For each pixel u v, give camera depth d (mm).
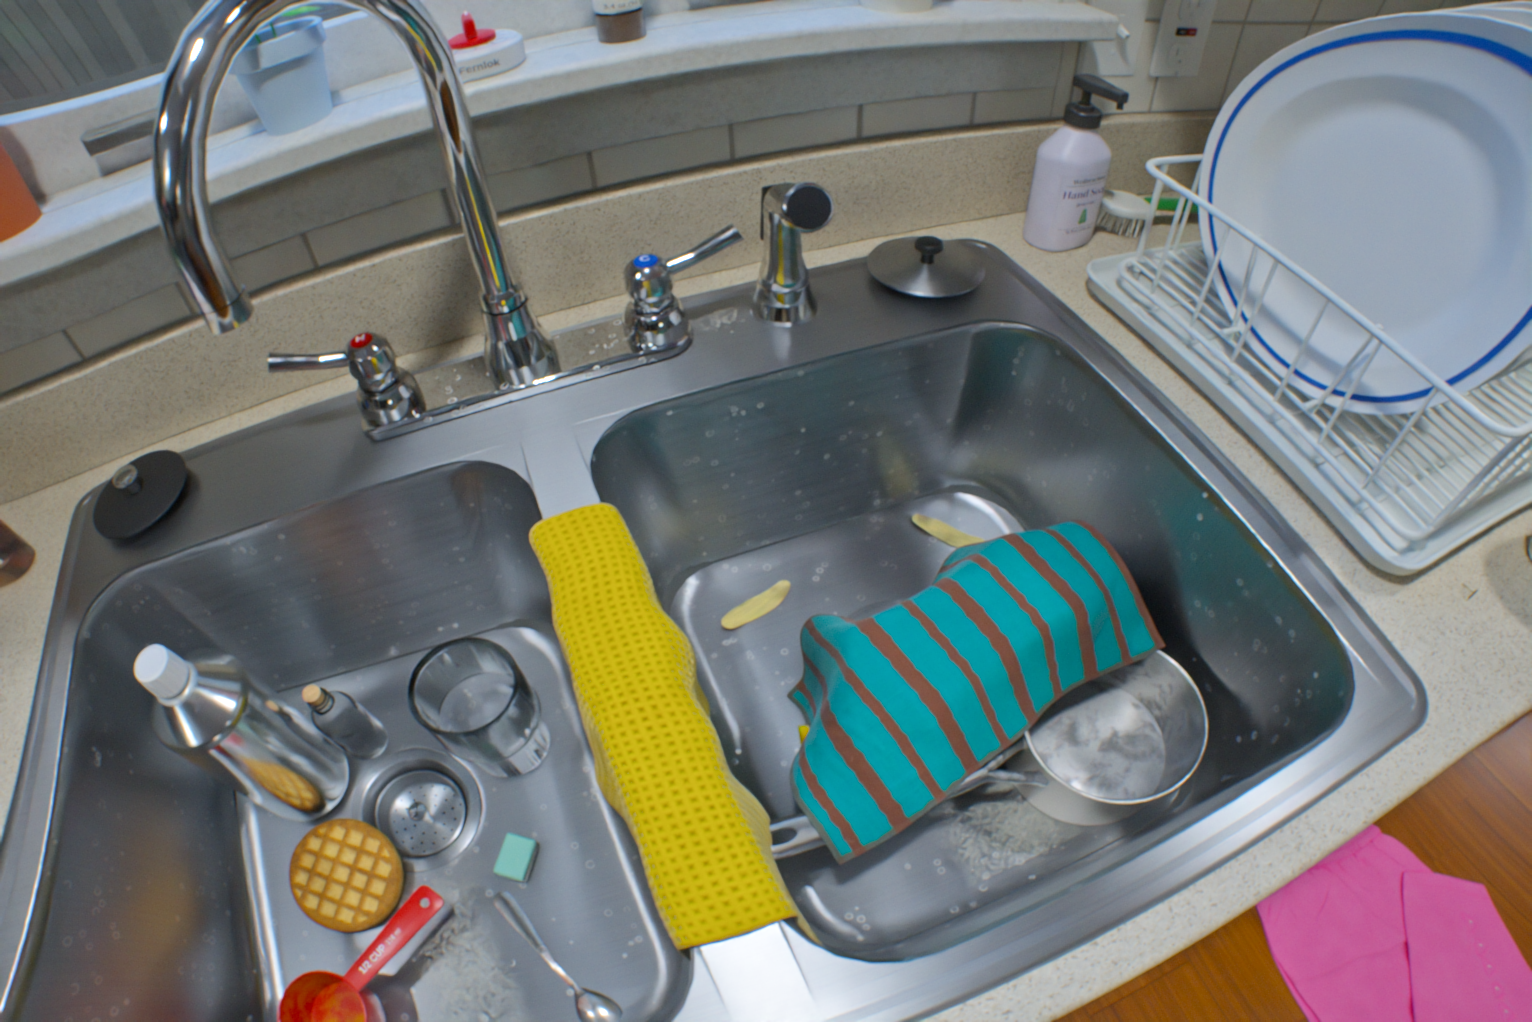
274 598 554
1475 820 1083
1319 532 458
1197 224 720
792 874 522
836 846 457
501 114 496
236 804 549
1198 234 706
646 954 489
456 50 434
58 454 528
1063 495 648
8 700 407
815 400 608
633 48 460
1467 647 389
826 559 706
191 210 255
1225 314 599
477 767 588
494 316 519
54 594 463
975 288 636
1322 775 347
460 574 610
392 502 534
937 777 483
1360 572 434
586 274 623
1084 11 535
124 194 404
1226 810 344
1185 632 542
